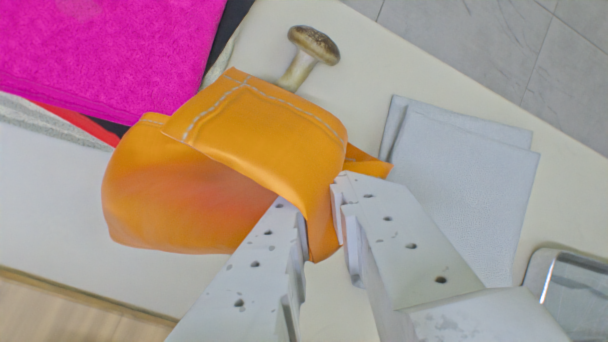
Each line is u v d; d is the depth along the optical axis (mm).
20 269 252
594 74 1555
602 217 439
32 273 255
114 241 262
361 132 326
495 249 372
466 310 58
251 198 155
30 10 223
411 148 325
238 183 180
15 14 221
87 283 266
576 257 401
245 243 92
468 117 350
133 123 250
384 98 331
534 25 1426
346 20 312
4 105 234
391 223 91
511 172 370
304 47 276
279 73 298
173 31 247
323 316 331
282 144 105
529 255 406
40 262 256
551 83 1482
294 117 113
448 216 350
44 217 254
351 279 333
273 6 291
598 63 1557
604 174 433
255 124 108
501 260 375
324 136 112
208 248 148
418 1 1253
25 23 222
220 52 264
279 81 285
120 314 263
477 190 358
